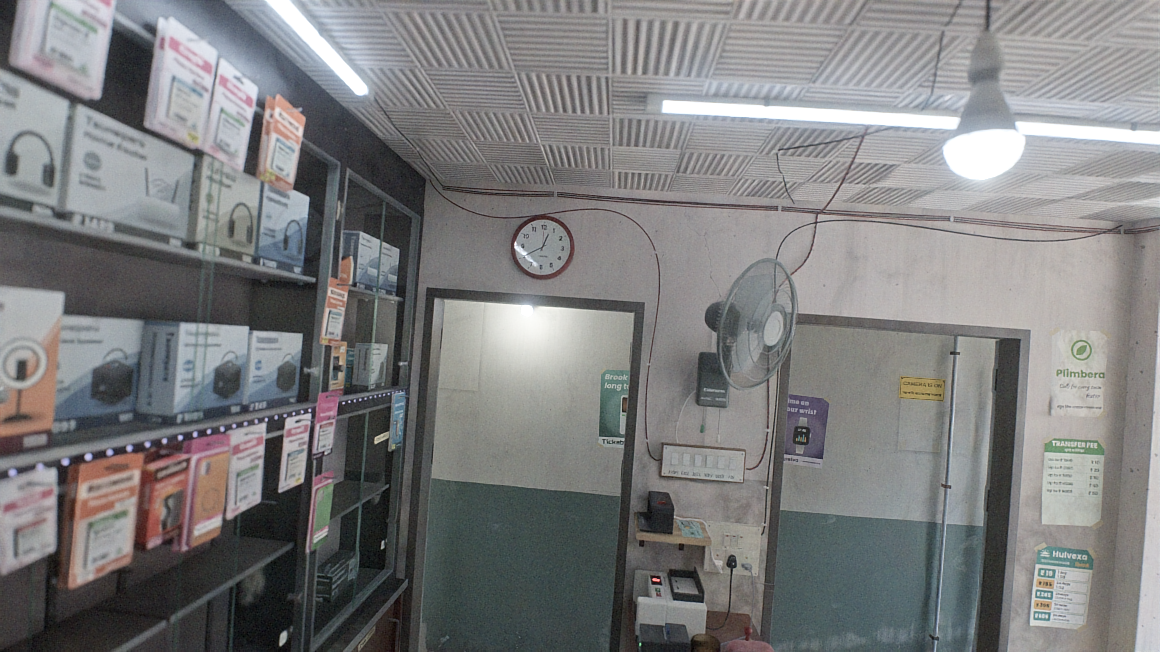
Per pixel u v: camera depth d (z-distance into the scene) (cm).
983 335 184.5
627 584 190.4
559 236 192.5
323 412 135.0
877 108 115.1
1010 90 103.8
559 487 292.4
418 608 202.3
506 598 292.8
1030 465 182.9
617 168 171.3
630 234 193.2
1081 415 182.0
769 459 187.5
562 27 95.8
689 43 97.8
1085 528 181.2
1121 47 87.2
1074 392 182.3
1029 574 182.1
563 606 290.8
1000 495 187.5
